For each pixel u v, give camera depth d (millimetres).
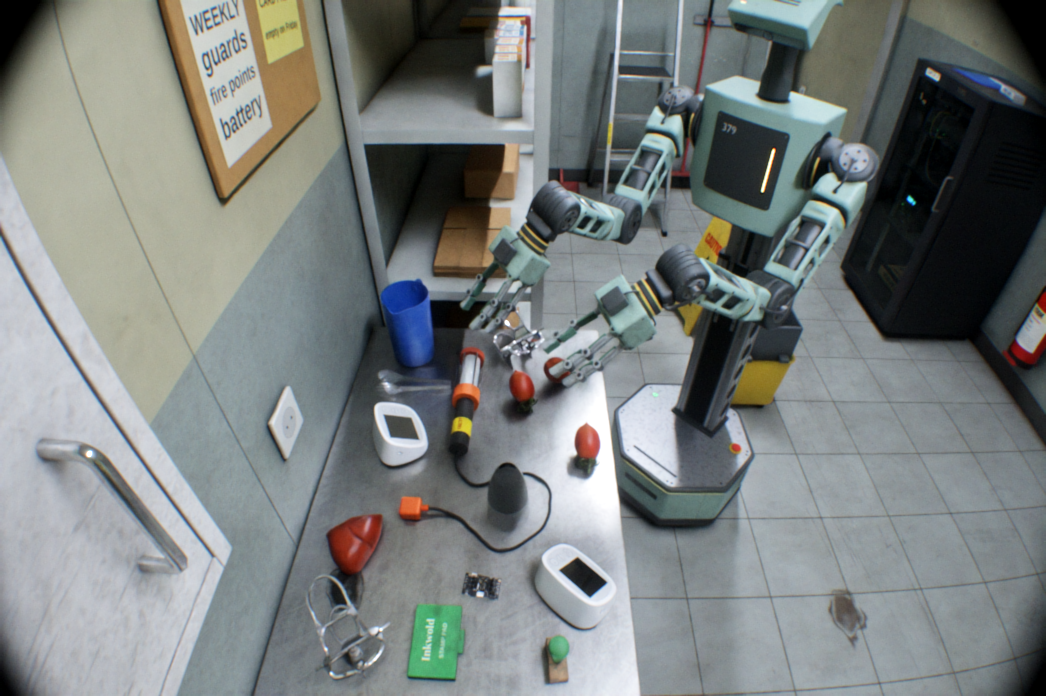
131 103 483
